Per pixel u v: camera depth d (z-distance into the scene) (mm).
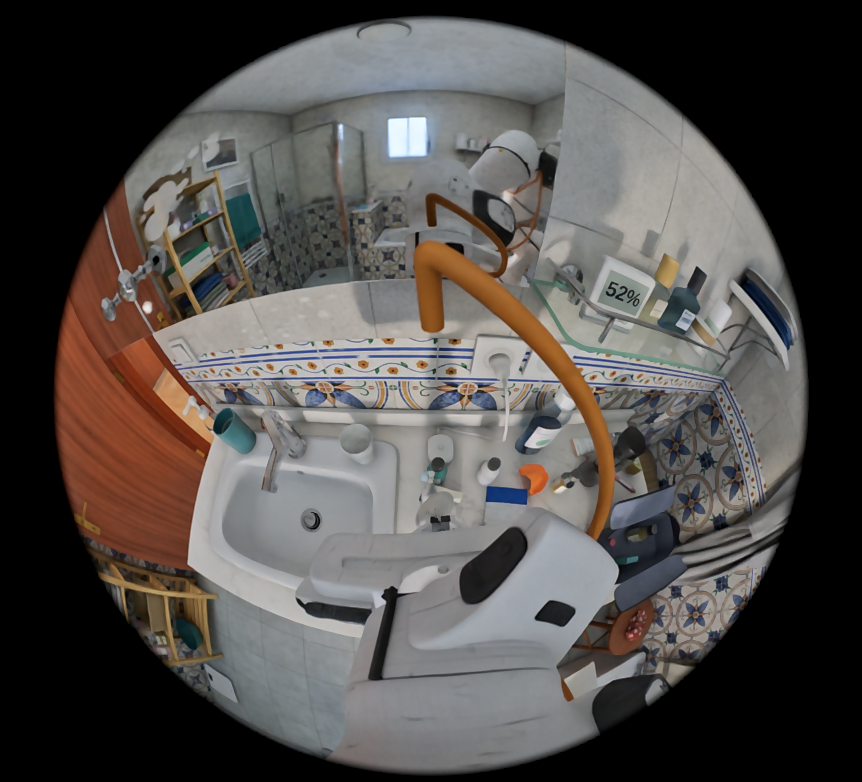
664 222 142
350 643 702
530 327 54
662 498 289
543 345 56
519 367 400
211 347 336
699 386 421
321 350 367
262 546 423
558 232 207
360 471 458
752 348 211
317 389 452
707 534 312
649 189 116
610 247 205
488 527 171
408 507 430
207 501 376
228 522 371
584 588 56
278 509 508
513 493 442
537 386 442
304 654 594
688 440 569
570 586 56
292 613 269
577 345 182
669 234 152
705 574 226
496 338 339
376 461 473
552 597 54
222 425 416
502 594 54
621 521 292
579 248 218
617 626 408
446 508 252
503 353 361
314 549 459
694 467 509
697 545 335
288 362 386
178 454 823
